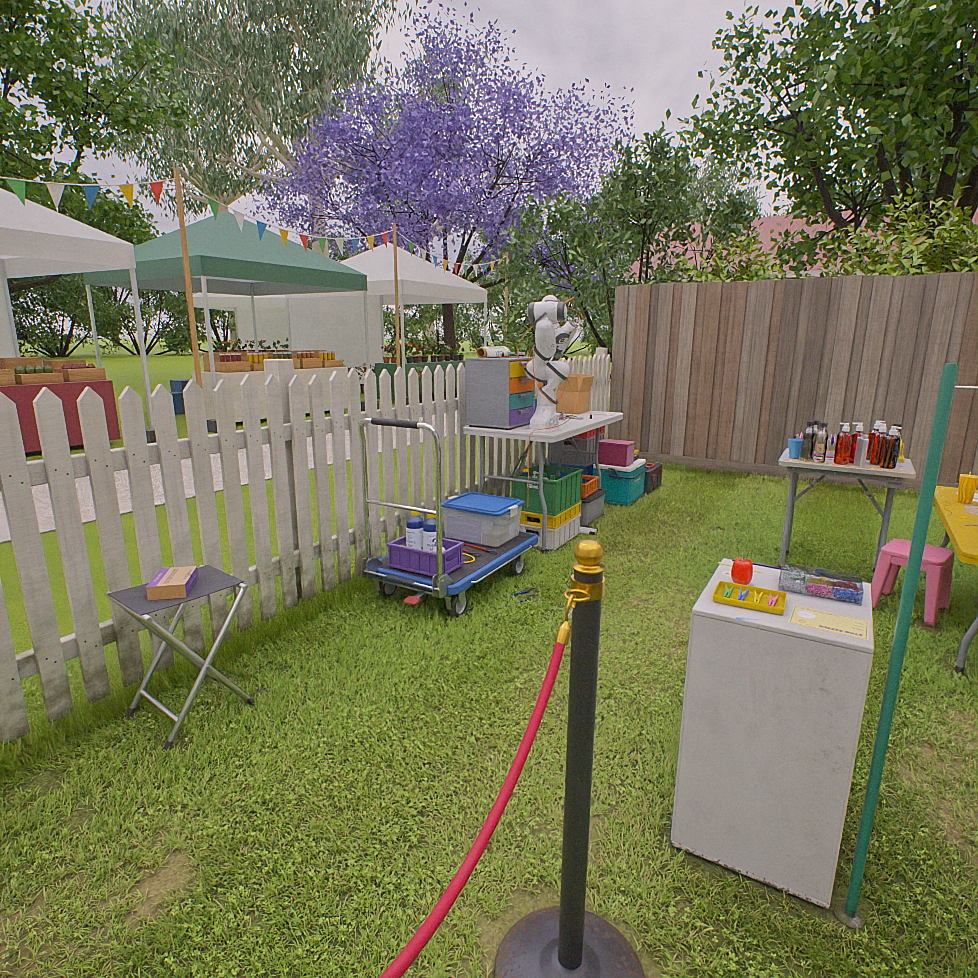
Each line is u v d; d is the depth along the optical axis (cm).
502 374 342.7
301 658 241.2
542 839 153.7
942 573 267.4
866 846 128.9
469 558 297.1
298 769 179.5
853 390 500.2
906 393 482.6
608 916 134.5
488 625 265.3
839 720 126.0
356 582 309.5
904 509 454.9
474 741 189.2
